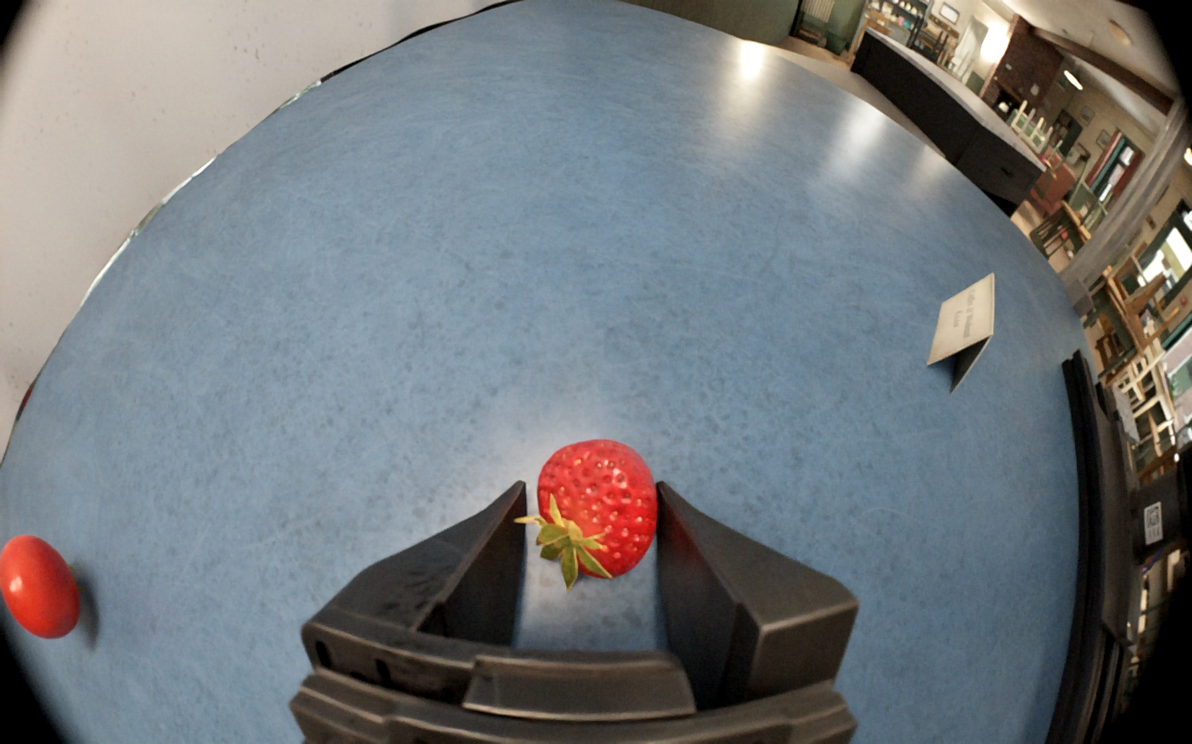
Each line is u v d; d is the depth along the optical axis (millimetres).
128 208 189
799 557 124
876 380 167
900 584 113
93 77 88
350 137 253
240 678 77
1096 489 99
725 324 178
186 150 223
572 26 409
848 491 137
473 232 198
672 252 199
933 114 767
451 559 69
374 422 142
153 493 105
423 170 227
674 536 95
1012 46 2786
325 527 118
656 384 160
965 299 174
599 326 173
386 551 118
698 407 155
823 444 148
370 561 115
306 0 255
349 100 291
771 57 432
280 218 203
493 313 173
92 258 161
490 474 137
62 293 128
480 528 85
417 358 159
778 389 162
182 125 206
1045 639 72
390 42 376
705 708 57
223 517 110
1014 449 145
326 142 251
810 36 4418
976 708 68
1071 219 1124
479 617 70
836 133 317
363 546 117
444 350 161
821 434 151
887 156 315
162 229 201
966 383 170
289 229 197
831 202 244
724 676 54
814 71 890
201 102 211
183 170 231
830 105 363
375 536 120
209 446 124
